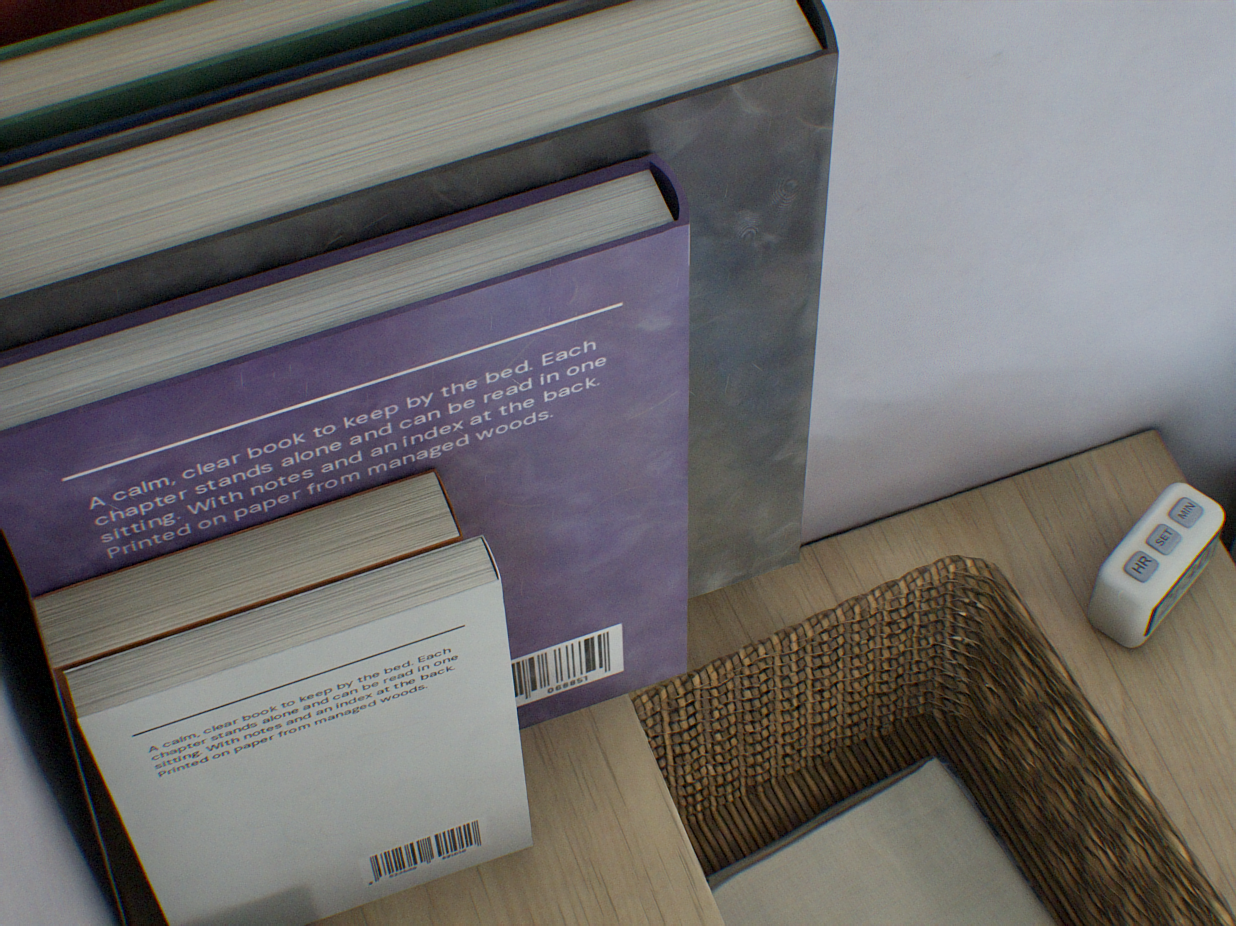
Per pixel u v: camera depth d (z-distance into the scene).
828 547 1.654
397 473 0.787
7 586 0.915
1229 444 1.761
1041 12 1.286
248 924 0.904
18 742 0.752
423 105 0.740
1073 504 1.665
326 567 0.772
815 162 0.783
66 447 0.716
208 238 0.713
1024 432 1.643
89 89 0.757
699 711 1.461
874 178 1.353
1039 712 1.465
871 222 1.386
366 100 0.741
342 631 0.760
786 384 0.882
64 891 0.743
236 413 0.732
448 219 0.737
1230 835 1.543
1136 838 1.409
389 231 0.737
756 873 1.509
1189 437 1.731
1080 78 1.345
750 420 0.893
